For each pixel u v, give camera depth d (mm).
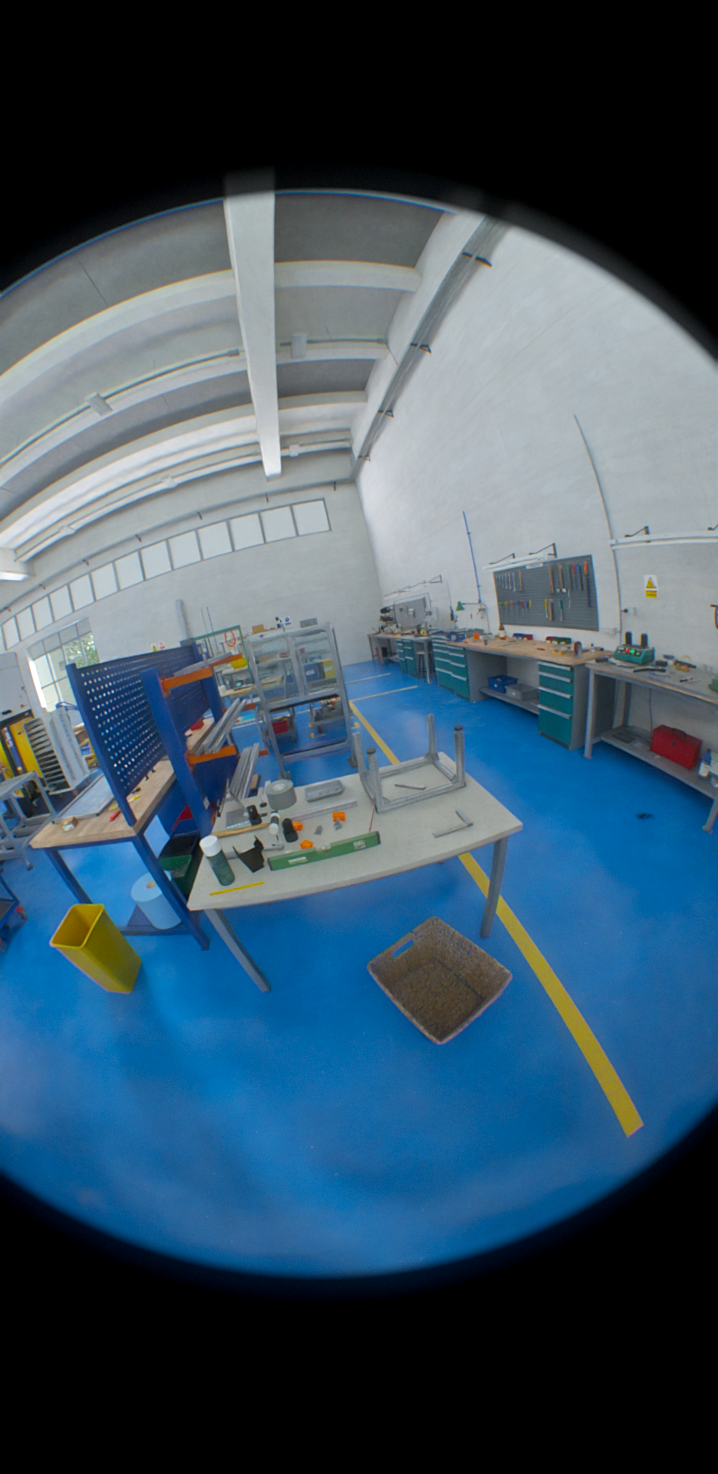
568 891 1255
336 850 1035
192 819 2296
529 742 2880
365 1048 863
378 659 10027
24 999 949
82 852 2603
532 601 3320
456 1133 420
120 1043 864
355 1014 1025
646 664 1686
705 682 1089
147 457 5886
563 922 1107
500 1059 649
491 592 4164
